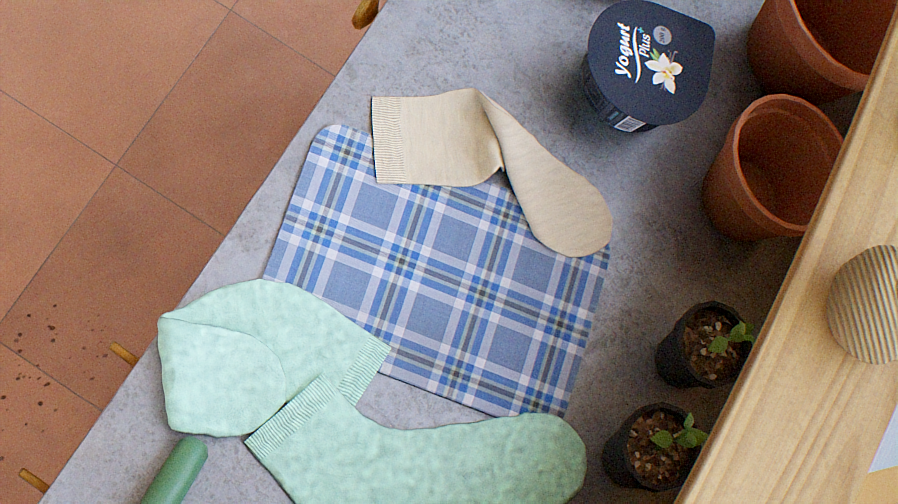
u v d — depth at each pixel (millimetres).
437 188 996
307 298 965
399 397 957
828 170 935
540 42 1036
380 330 966
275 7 1982
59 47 1955
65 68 1946
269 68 1955
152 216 1890
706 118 1024
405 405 955
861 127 823
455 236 987
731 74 1036
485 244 986
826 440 764
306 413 941
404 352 962
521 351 964
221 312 964
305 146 1006
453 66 1028
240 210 1896
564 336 968
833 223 803
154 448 943
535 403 954
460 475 937
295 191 993
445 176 997
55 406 1815
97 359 1834
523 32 1038
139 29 1966
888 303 722
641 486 884
